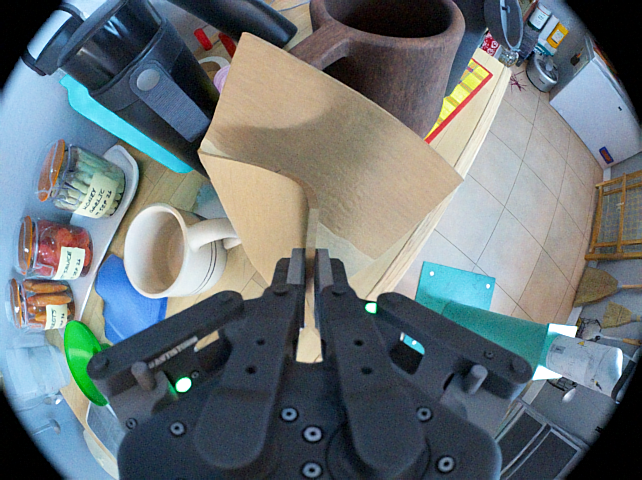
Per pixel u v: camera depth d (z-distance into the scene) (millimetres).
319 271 103
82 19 64
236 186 146
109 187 266
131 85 92
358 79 140
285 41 260
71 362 239
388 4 137
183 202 296
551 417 608
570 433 413
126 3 54
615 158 765
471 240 1080
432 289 1066
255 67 112
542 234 1025
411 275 1097
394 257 261
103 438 250
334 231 164
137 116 121
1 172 129
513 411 900
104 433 251
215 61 296
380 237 161
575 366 245
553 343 346
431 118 181
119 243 304
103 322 294
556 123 1070
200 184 296
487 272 1052
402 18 148
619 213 723
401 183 136
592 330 566
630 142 536
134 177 288
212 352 80
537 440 579
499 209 1077
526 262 1025
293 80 110
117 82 87
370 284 261
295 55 110
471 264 1067
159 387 50
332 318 73
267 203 141
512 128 1111
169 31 92
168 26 90
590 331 577
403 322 71
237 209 155
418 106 158
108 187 264
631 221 555
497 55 986
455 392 51
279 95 120
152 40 85
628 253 547
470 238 1082
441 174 126
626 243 572
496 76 272
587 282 847
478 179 1108
